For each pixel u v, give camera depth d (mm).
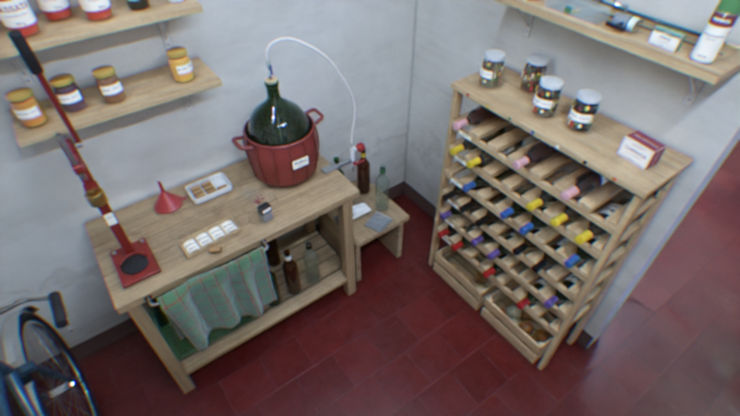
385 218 2360
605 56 1512
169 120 1749
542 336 2173
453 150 1878
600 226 1497
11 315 1628
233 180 1957
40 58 1389
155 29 1534
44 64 1404
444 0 1995
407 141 2714
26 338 1929
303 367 2137
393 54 2248
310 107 2127
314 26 1892
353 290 2423
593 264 1656
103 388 2071
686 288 2451
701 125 1362
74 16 1304
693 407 1995
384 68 2266
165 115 1728
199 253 1660
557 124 1557
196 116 1807
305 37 1896
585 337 2163
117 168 1735
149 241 1704
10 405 1934
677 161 1406
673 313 2339
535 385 2069
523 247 1837
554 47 1652
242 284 1700
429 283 2484
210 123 1862
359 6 1968
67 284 1897
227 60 1750
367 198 2484
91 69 1489
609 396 2031
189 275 1600
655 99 1439
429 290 2450
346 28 1993
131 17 1297
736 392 2043
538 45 1703
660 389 2053
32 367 1402
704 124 1354
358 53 2113
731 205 2914
